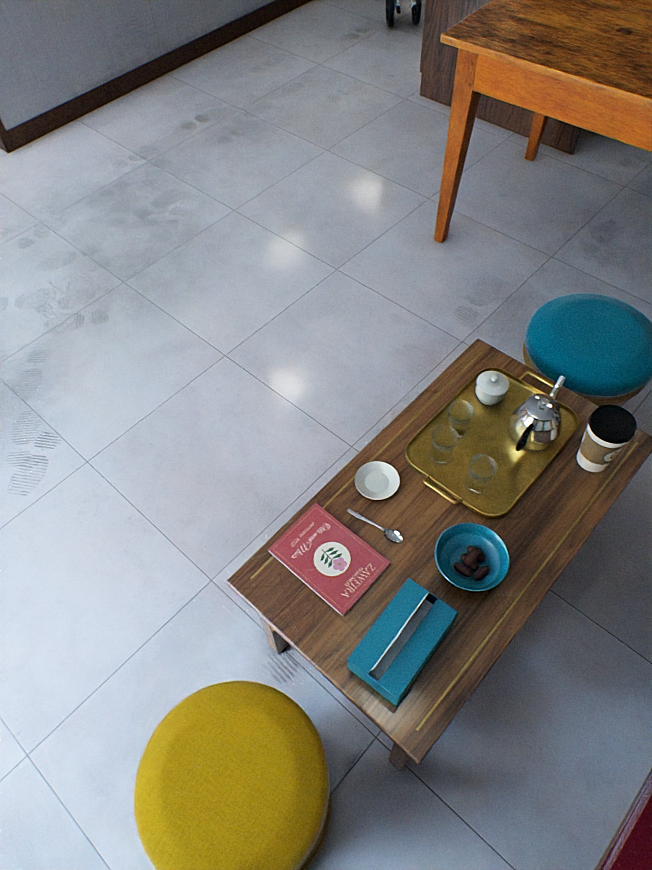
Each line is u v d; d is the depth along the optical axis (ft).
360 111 10.426
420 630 3.810
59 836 4.711
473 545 4.297
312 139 10.003
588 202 8.794
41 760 5.013
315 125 10.236
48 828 4.743
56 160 9.963
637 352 5.307
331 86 10.937
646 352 5.319
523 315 7.597
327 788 3.631
